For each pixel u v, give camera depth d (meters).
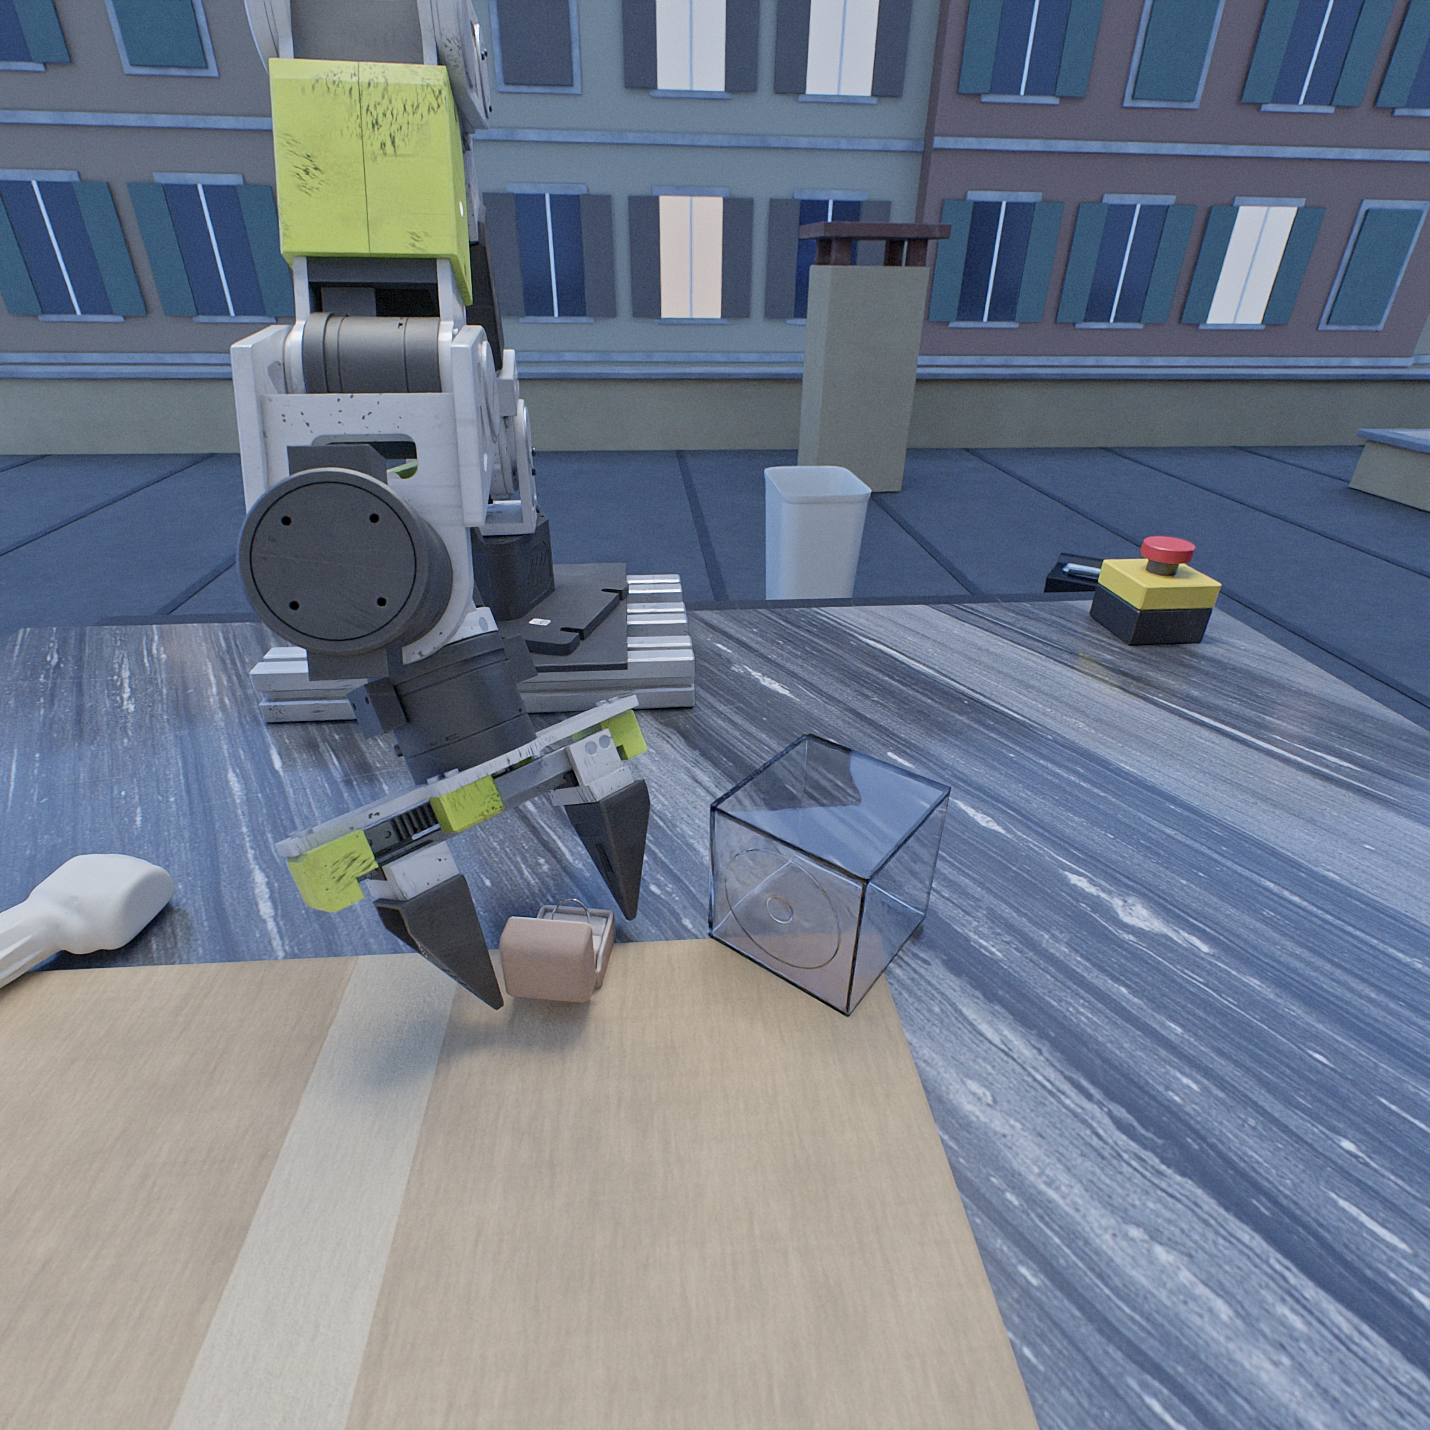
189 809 0.464
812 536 2.487
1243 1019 0.343
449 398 0.286
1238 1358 0.236
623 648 0.555
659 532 3.741
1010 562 3.424
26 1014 0.333
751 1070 0.314
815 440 4.313
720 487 4.503
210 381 4.920
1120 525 3.936
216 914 0.390
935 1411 0.222
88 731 0.538
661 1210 0.268
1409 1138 0.297
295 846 0.282
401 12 0.315
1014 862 0.432
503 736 0.324
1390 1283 0.254
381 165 0.310
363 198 0.309
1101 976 0.363
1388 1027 0.340
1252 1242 0.265
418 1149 0.285
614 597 0.614
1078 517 4.053
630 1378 0.227
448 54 0.320
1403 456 4.339
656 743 0.534
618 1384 0.226
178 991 0.345
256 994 0.344
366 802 0.472
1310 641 2.725
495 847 0.437
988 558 3.467
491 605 0.566
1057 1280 0.254
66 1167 0.278
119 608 2.860
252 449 0.275
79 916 0.355
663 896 0.405
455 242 0.314
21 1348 0.232
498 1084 0.308
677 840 0.445
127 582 3.087
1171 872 0.426
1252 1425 0.223
